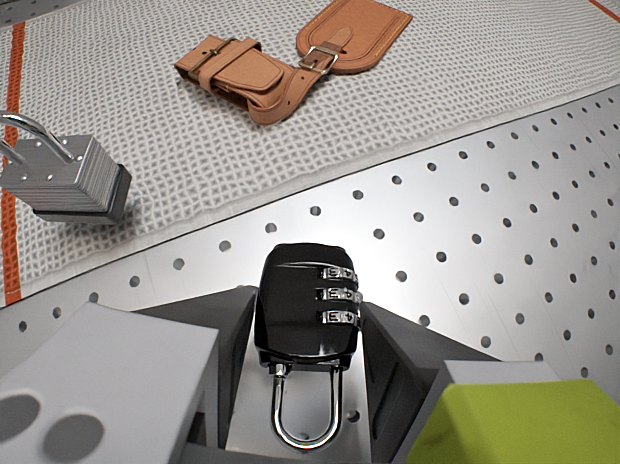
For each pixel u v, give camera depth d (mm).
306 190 177
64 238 158
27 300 146
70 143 113
